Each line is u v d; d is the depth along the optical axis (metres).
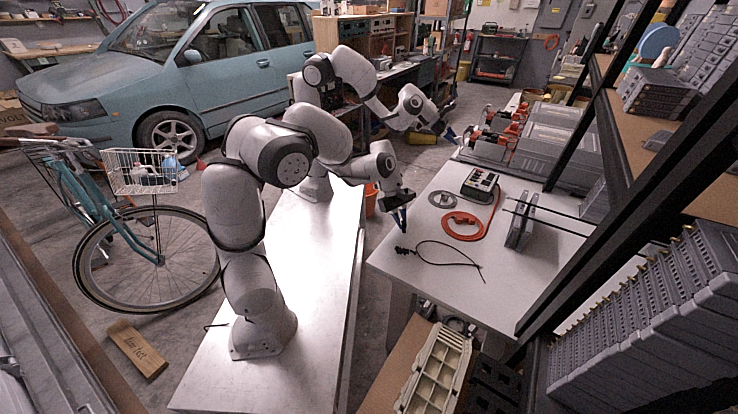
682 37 1.177
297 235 1.202
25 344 0.936
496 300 0.775
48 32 3.673
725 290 0.237
